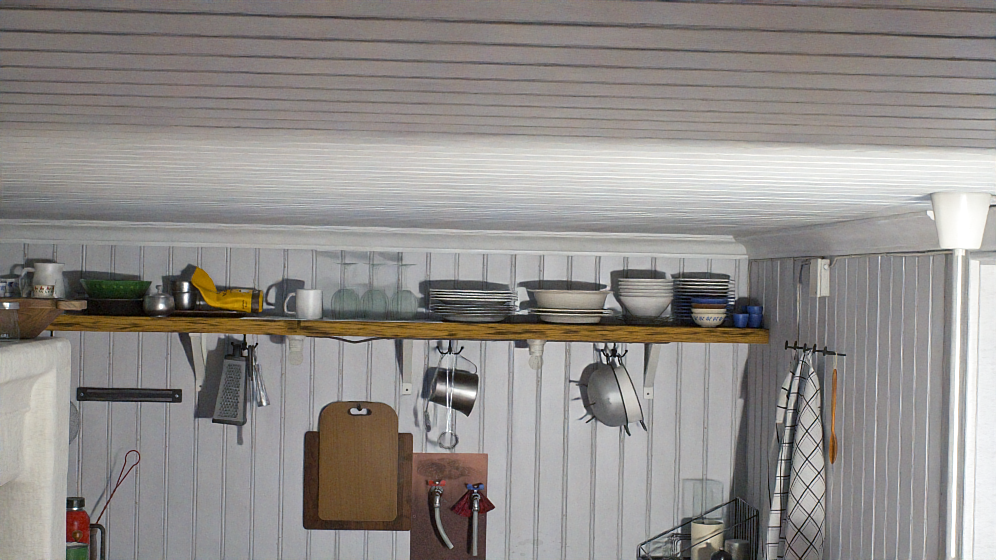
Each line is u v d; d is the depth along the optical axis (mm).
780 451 4123
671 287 4693
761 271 4763
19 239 4783
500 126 1553
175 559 4826
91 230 4775
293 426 4844
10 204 3664
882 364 3536
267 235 4809
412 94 1296
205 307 4826
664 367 4909
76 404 4805
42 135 1761
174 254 4821
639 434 4905
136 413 4819
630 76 1151
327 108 1416
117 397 4796
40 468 3321
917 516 3270
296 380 4844
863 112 1356
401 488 4843
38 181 2688
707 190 2544
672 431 4912
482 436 4880
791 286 4386
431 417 4868
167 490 4826
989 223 2858
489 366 4878
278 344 4839
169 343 4821
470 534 4873
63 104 1430
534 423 4886
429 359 4866
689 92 1240
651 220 3819
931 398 3202
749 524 4852
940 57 1027
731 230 4398
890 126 1472
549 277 4886
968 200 2429
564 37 974
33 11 916
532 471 4887
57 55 1102
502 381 4880
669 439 4911
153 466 4819
